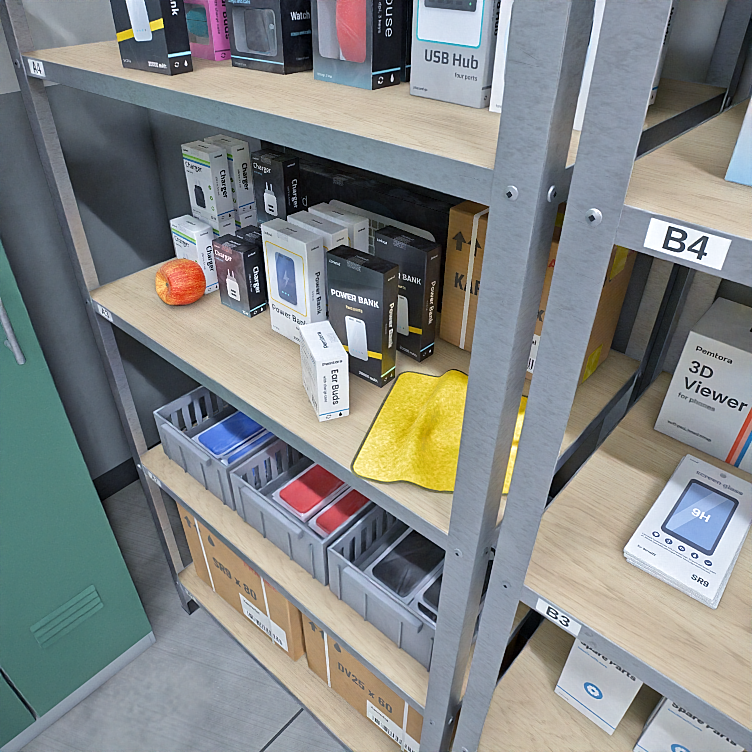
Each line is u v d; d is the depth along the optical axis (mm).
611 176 347
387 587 1024
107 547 1244
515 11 340
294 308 876
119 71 686
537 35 338
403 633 909
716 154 444
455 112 531
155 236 1670
